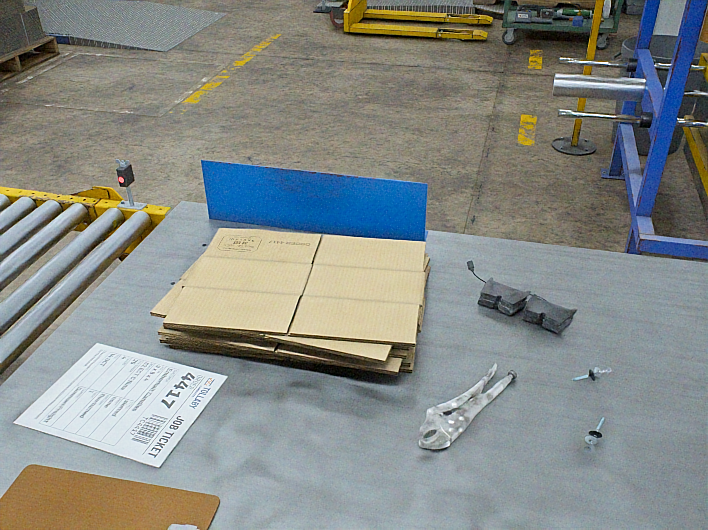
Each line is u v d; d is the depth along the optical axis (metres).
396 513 1.001
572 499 1.020
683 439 1.115
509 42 5.921
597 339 1.324
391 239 1.500
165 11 6.788
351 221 1.623
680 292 1.450
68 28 6.165
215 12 6.891
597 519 0.992
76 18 6.455
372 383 1.226
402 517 0.995
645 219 2.804
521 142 4.219
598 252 1.582
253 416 1.162
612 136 4.187
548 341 1.320
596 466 1.070
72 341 1.329
